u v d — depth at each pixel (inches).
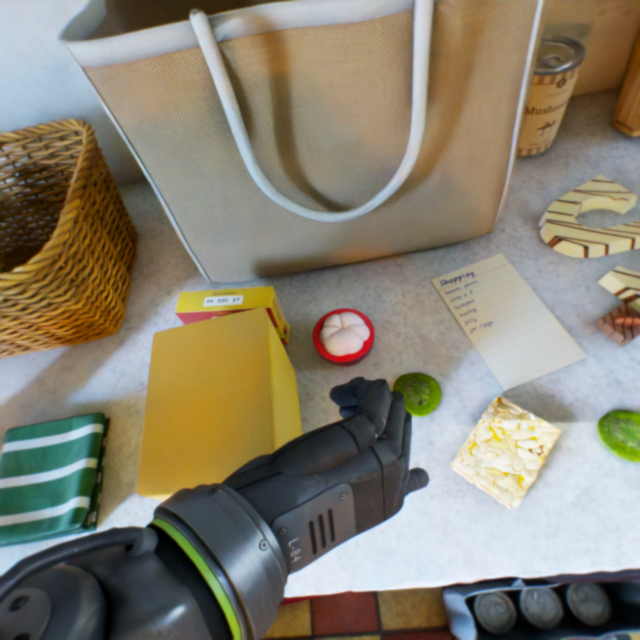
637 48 18.15
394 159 13.68
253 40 10.53
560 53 17.67
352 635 36.24
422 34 9.71
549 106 18.19
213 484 7.09
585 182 19.12
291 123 12.55
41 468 15.57
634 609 31.13
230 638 6.15
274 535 6.62
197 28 9.27
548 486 12.99
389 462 7.68
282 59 11.01
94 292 16.71
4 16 17.43
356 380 9.51
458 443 14.11
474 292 17.00
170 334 13.12
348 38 10.58
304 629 36.94
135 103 11.49
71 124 18.06
